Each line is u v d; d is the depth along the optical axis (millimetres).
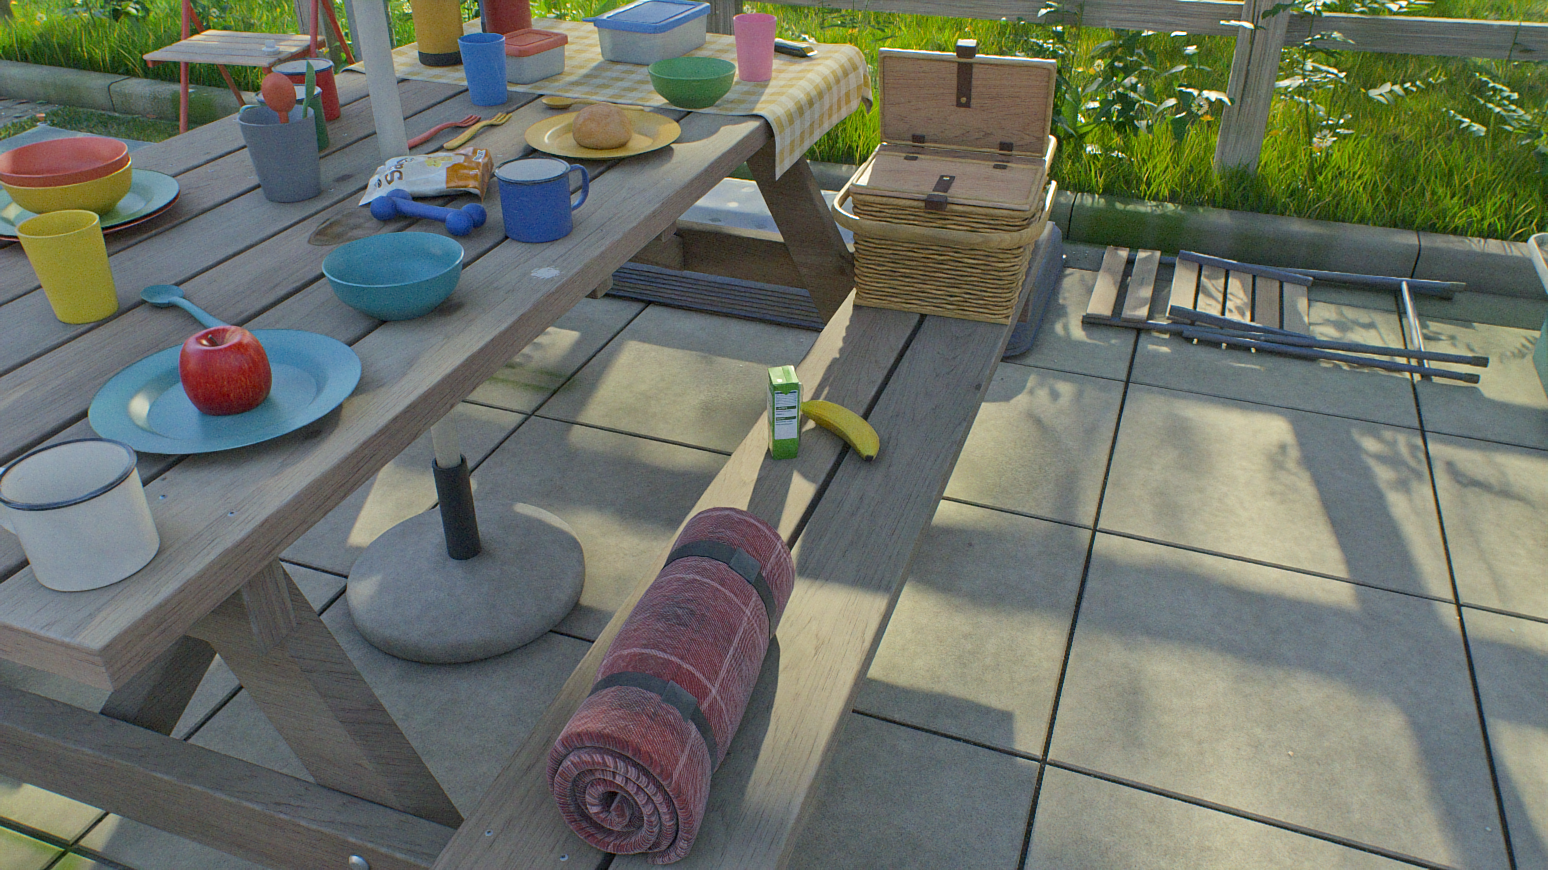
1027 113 1887
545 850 1018
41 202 1388
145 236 1429
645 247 2201
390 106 1573
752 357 2747
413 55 2165
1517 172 3368
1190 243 3242
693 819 967
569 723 986
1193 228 3220
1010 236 1718
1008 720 1757
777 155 1863
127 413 1040
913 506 1456
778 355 2755
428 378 1123
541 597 1923
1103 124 3781
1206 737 1730
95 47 4627
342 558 2097
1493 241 3073
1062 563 2080
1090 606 1982
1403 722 1756
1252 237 3176
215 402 1039
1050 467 2345
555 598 1927
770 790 1073
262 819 1119
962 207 1792
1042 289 2914
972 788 1647
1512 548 2120
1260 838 1576
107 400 1054
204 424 1043
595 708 978
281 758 1698
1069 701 1792
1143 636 1917
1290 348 2723
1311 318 2914
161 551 893
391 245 1289
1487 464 2354
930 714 1767
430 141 1741
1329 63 4603
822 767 1119
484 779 1663
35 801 1636
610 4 4960
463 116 1848
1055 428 2472
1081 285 3086
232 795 1125
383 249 1287
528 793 1071
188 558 885
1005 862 1543
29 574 870
